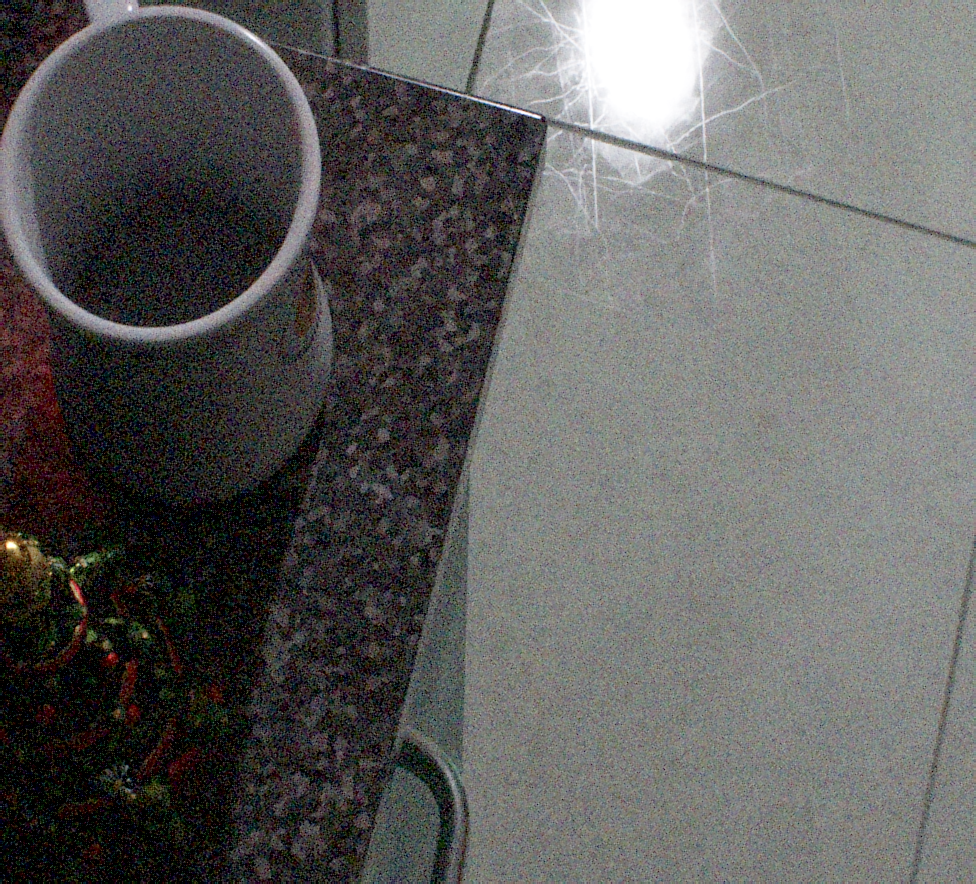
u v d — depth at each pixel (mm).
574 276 1754
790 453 1718
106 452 782
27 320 821
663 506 1705
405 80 848
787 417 1725
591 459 1715
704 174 1779
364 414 812
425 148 841
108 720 686
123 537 799
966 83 1804
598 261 1758
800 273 1757
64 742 697
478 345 820
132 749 717
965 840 1638
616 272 1756
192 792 775
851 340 1743
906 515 1705
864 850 1636
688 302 1750
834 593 1688
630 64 1804
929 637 1680
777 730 1660
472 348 820
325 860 769
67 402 785
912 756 1655
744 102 1796
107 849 769
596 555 1694
